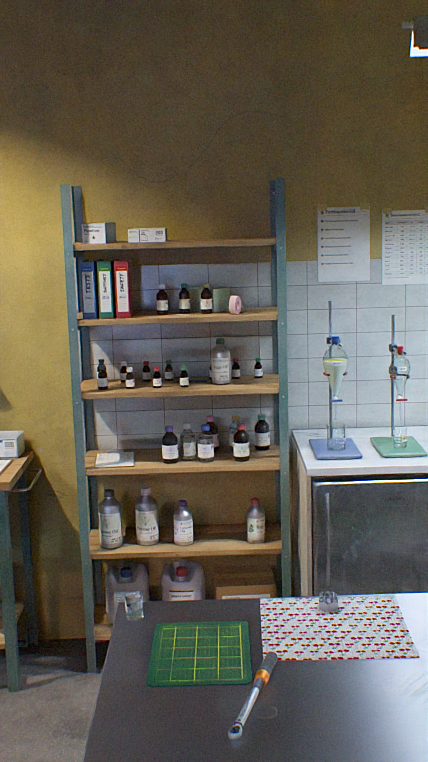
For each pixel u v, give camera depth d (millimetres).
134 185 3765
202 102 3711
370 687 1922
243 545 3750
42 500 3993
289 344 3885
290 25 3663
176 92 3704
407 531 3403
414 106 3722
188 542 3765
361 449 3596
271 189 3768
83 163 3748
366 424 3947
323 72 3696
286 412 3606
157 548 3744
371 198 3783
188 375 3904
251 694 1867
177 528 3756
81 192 3768
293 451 3908
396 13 3659
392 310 3864
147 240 3545
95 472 3646
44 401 3917
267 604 2336
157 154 3745
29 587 4023
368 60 3689
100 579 4052
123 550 3733
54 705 3549
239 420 3939
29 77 3689
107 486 3984
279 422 3613
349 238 3809
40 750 3254
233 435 3842
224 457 3772
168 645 2127
